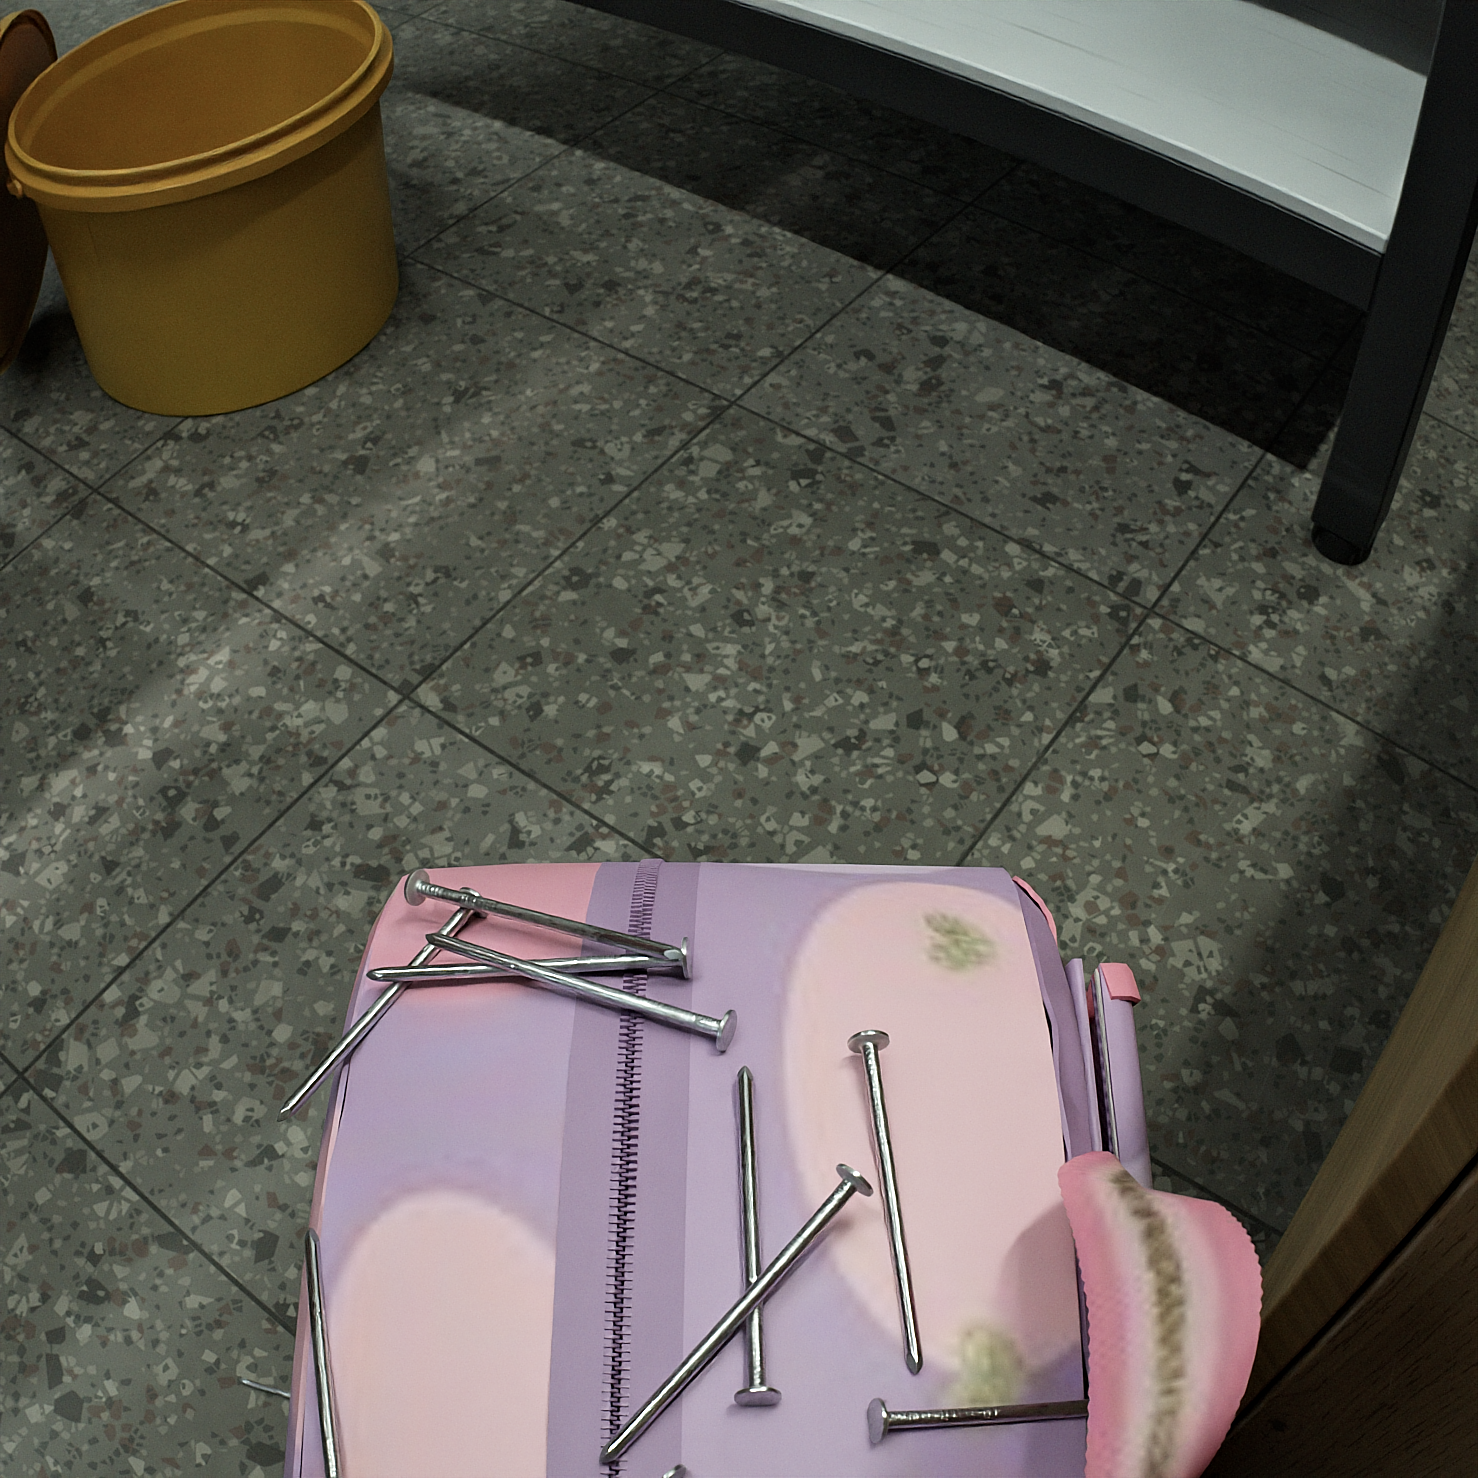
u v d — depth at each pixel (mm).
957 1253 274
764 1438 249
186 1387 654
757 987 312
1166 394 1063
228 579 956
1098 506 993
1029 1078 304
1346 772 868
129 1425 640
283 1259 696
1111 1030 341
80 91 1020
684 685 904
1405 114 888
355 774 866
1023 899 356
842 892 343
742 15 972
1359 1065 756
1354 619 938
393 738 881
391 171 1238
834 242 1165
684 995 310
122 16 1478
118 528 986
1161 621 935
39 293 1156
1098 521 985
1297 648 923
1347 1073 754
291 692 901
